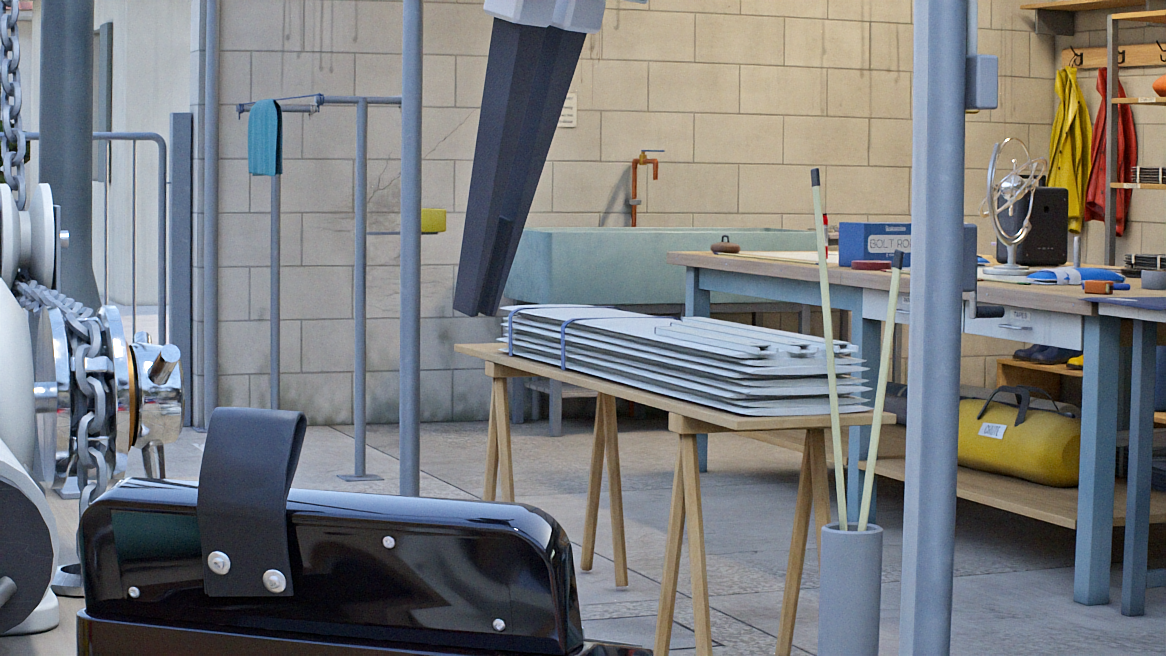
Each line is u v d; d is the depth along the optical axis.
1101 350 5.311
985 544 6.275
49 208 1.778
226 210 8.752
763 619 5.217
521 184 0.673
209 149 8.629
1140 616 5.227
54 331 1.416
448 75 9.053
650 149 9.419
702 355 4.465
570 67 0.669
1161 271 5.690
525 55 0.651
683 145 9.475
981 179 10.053
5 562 1.102
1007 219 6.980
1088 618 5.211
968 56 3.258
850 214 9.808
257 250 8.815
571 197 9.302
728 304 8.950
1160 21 8.779
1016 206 6.944
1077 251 6.070
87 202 2.971
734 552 6.134
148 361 1.455
